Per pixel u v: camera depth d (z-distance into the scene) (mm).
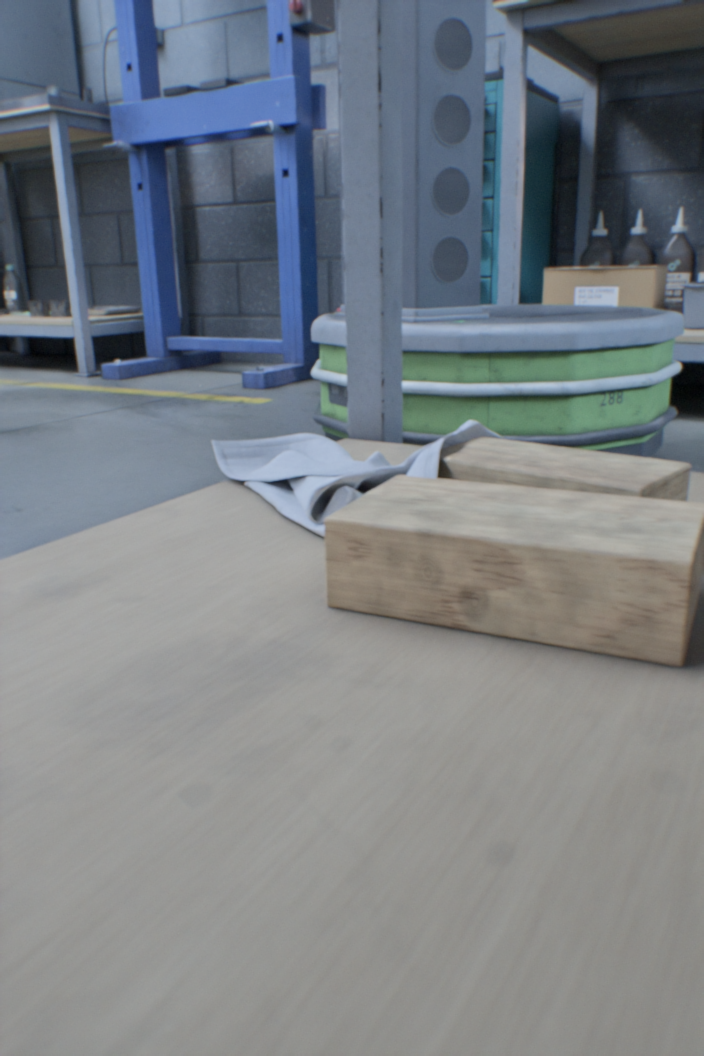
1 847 235
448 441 525
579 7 1694
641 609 328
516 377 1188
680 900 210
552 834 235
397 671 332
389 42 681
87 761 276
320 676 329
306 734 289
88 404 2276
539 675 326
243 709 306
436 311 1253
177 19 2955
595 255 2296
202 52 2939
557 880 218
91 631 376
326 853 230
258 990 187
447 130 1188
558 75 2362
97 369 3095
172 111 2600
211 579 435
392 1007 182
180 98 2571
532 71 2394
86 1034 177
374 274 726
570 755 273
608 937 199
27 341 3725
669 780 258
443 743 281
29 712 307
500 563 349
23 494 1361
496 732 287
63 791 260
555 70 2362
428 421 1237
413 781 261
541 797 252
